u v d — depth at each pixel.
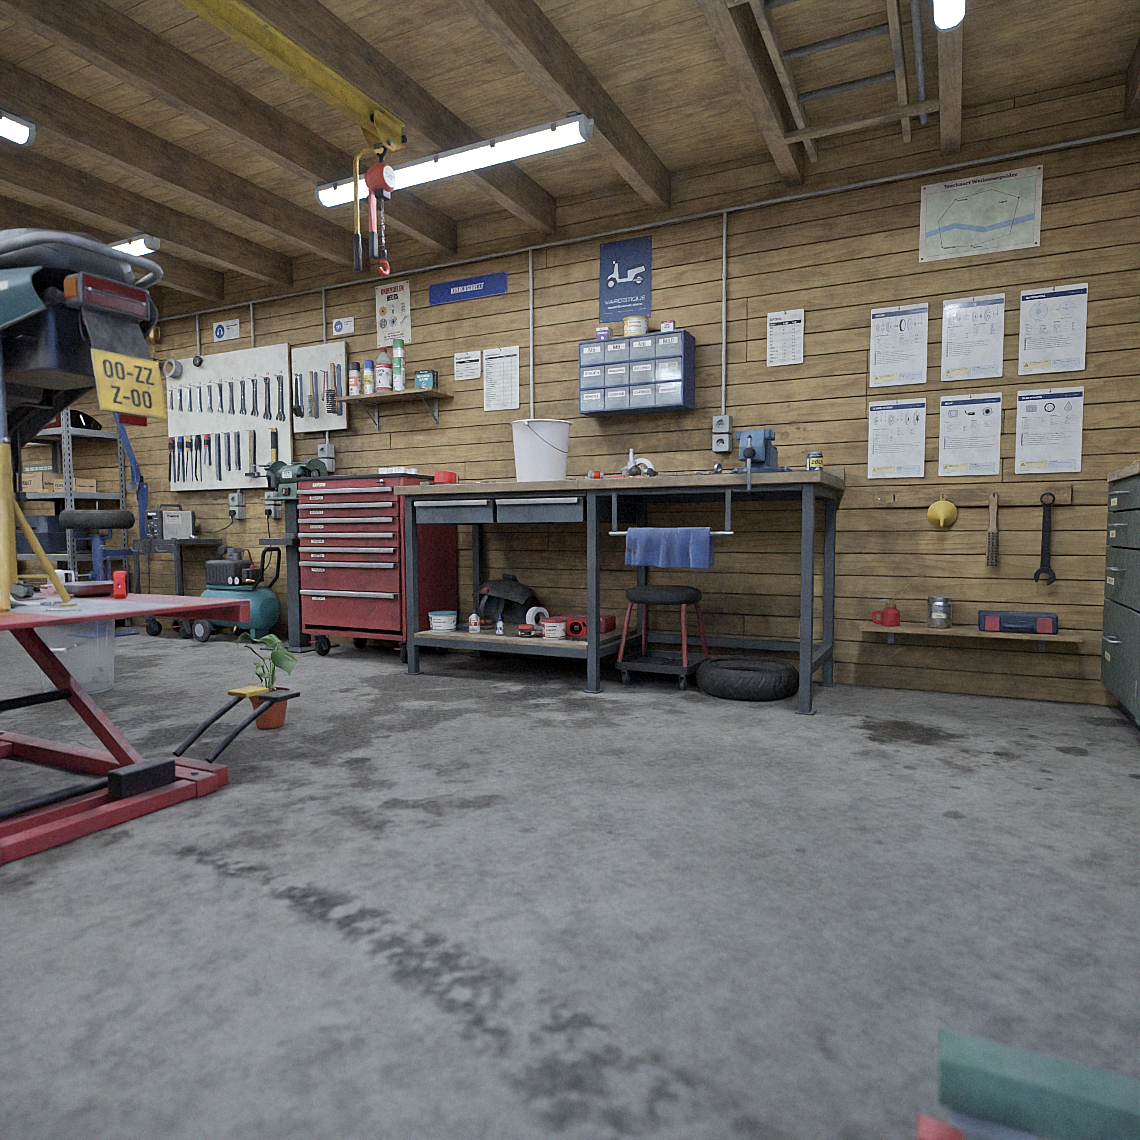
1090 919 1.306
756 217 3.347
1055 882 1.444
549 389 3.851
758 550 3.431
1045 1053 0.973
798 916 1.320
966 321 3.004
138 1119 0.869
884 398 3.160
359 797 1.920
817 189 3.228
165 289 5.084
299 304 4.564
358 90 2.537
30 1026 1.034
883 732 2.515
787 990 1.108
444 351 4.120
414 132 2.812
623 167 3.090
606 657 3.801
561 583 3.888
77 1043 0.999
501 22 2.206
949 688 3.118
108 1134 0.848
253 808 1.846
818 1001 1.082
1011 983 1.123
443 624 3.555
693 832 1.689
